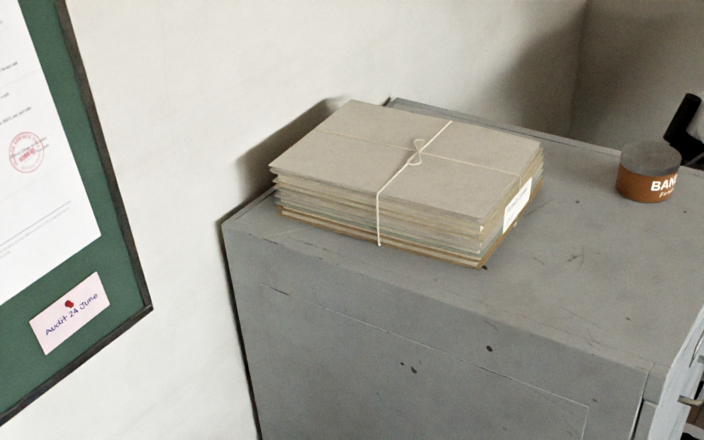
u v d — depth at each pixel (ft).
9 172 2.575
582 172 3.857
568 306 3.096
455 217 3.152
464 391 3.377
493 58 5.578
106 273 3.095
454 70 5.127
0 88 2.447
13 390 2.903
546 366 3.049
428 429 3.669
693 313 3.053
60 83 2.627
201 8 3.094
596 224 3.519
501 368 3.184
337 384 3.829
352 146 3.547
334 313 3.515
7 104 2.486
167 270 3.447
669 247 3.380
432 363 3.375
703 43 6.524
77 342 3.090
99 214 2.963
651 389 2.849
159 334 3.548
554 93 6.914
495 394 3.287
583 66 7.161
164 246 3.379
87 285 3.023
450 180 3.313
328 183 3.361
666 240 3.419
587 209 3.611
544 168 3.891
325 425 4.105
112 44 2.797
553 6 6.199
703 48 6.548
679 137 5.286
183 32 3.058
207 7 3.119
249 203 3.777
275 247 3.460
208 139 3.383
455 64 5.110
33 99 2.558
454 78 5.167
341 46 3.975
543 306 3.098
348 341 3.583
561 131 7.445
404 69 4.582
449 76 5.096
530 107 6.532
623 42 6.852
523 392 3.194
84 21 2.668
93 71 2.768
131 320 3.288
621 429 3.044
